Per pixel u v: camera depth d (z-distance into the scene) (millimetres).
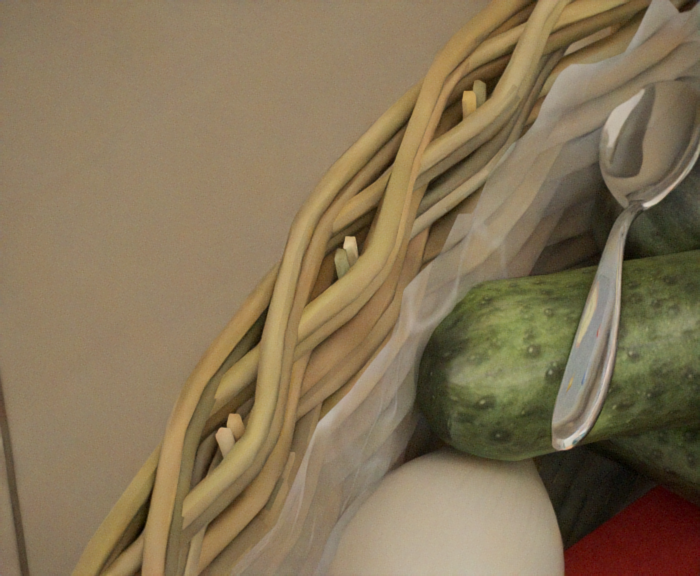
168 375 664
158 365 666
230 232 698
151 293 684
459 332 473
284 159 716
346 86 734
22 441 653
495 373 465
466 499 472
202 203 706
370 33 749
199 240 697
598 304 470
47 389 664
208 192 709
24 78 748
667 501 554
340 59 742
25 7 770
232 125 727
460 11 752
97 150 725
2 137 731
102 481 641
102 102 738
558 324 470
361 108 727
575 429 444
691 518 548
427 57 740
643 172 507
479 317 472
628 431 482
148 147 724
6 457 652
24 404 661
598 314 468
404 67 738
